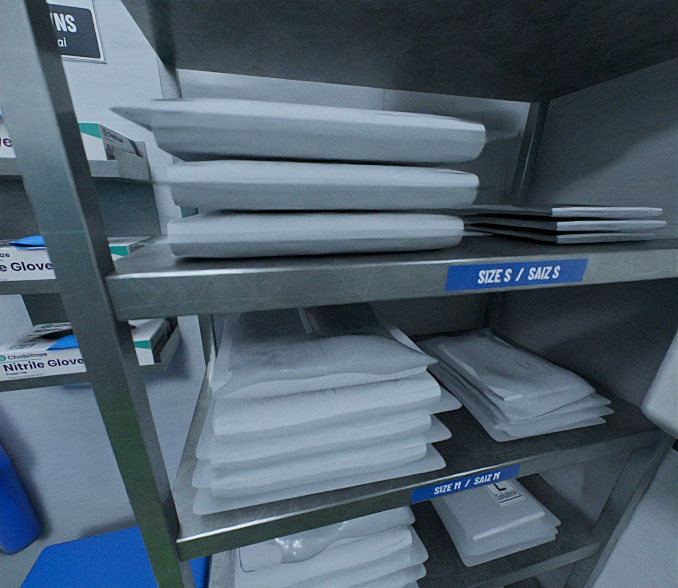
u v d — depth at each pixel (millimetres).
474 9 301
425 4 294
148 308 202
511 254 269
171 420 715
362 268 229
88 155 397
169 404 699
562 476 625
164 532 267
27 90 146
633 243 343
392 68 436
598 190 522
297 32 344
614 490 498
